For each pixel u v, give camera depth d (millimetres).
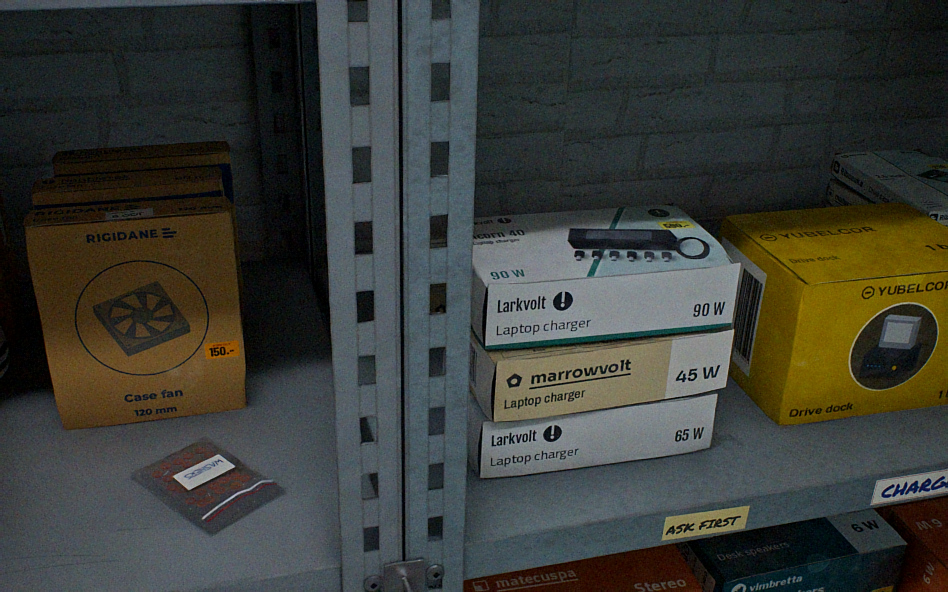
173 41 860
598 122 1000
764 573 860
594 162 1019
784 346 700
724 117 1035
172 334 685
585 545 632
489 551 612
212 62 876
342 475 554
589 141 1007
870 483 676
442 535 594
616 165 1027
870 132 1091
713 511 647
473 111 479
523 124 980
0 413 717
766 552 884
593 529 627
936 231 753
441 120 477
